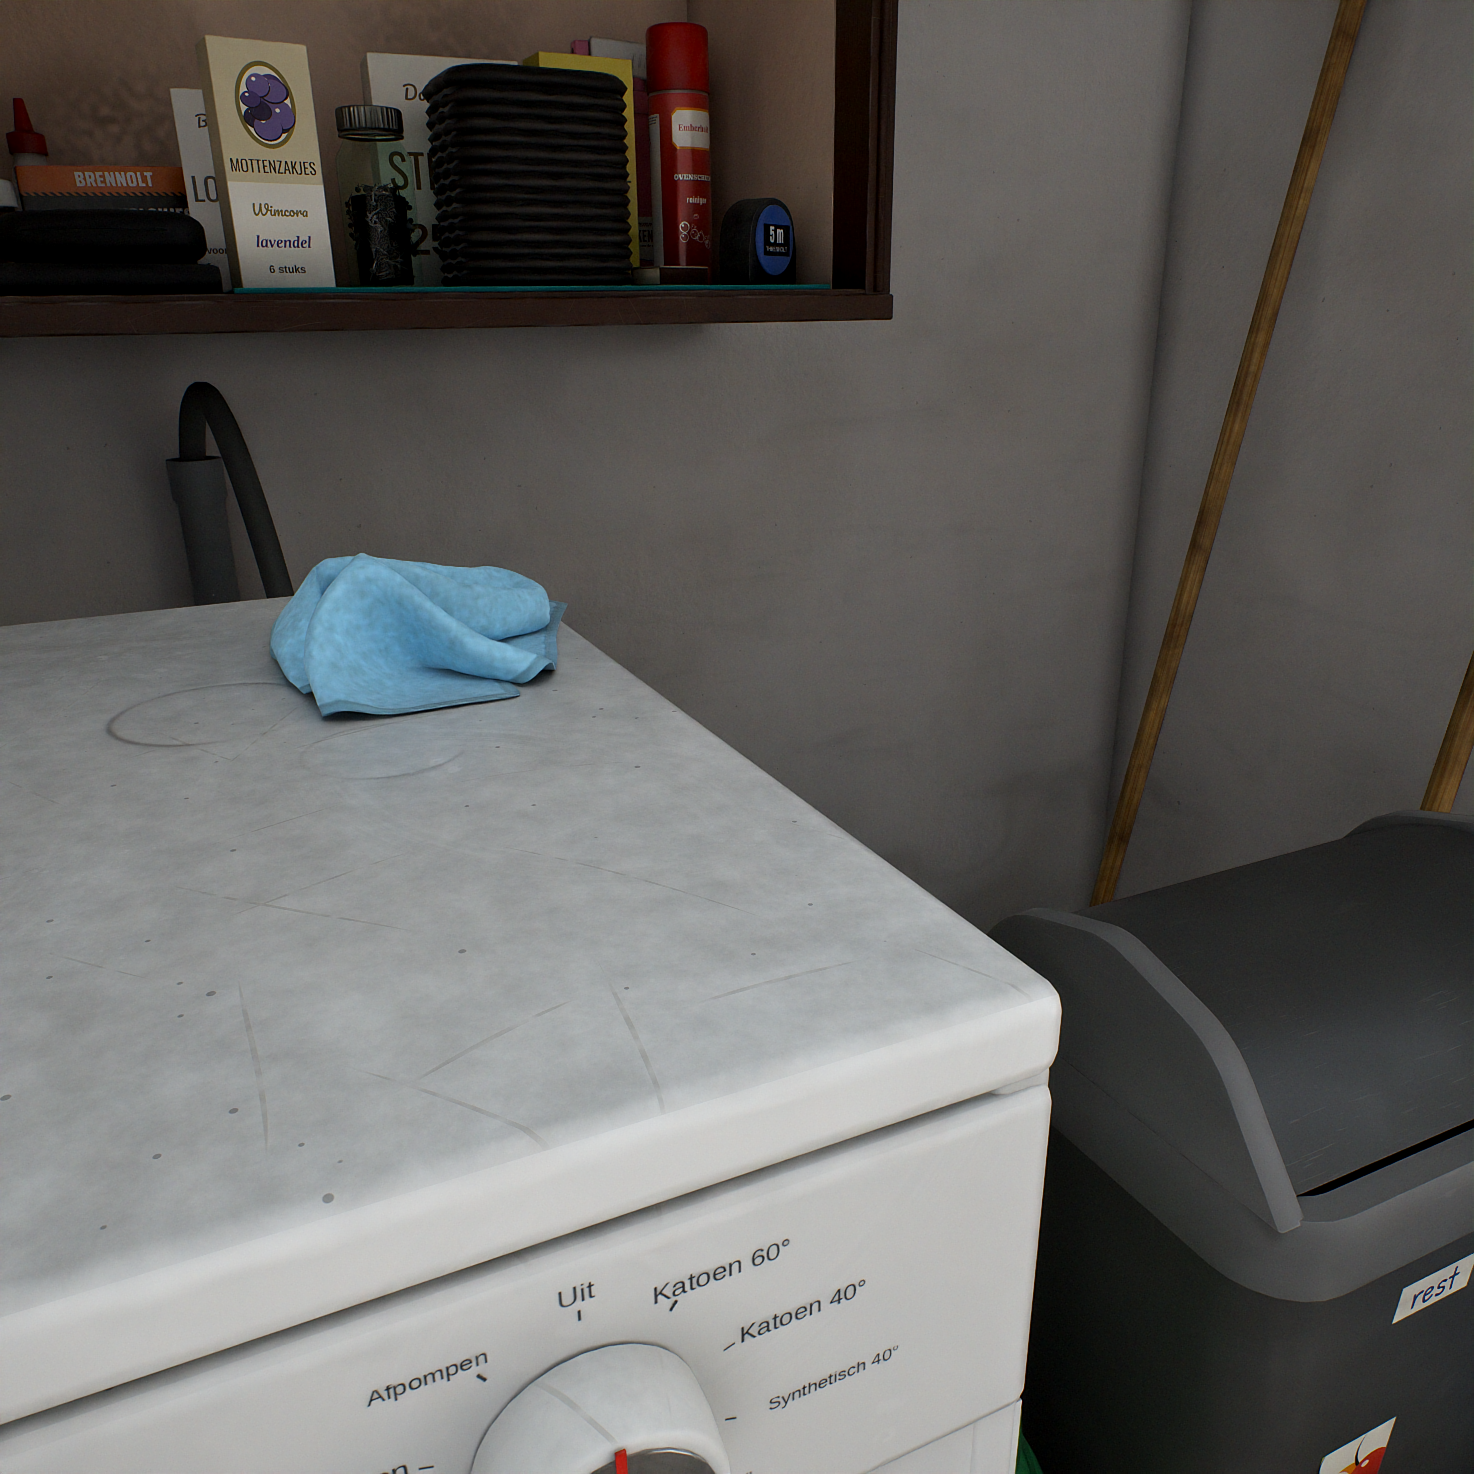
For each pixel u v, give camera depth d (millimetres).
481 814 345
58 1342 179
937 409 1428
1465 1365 803
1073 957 747
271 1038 239
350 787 367
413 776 375
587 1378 219
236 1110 218
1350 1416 751
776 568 1402
